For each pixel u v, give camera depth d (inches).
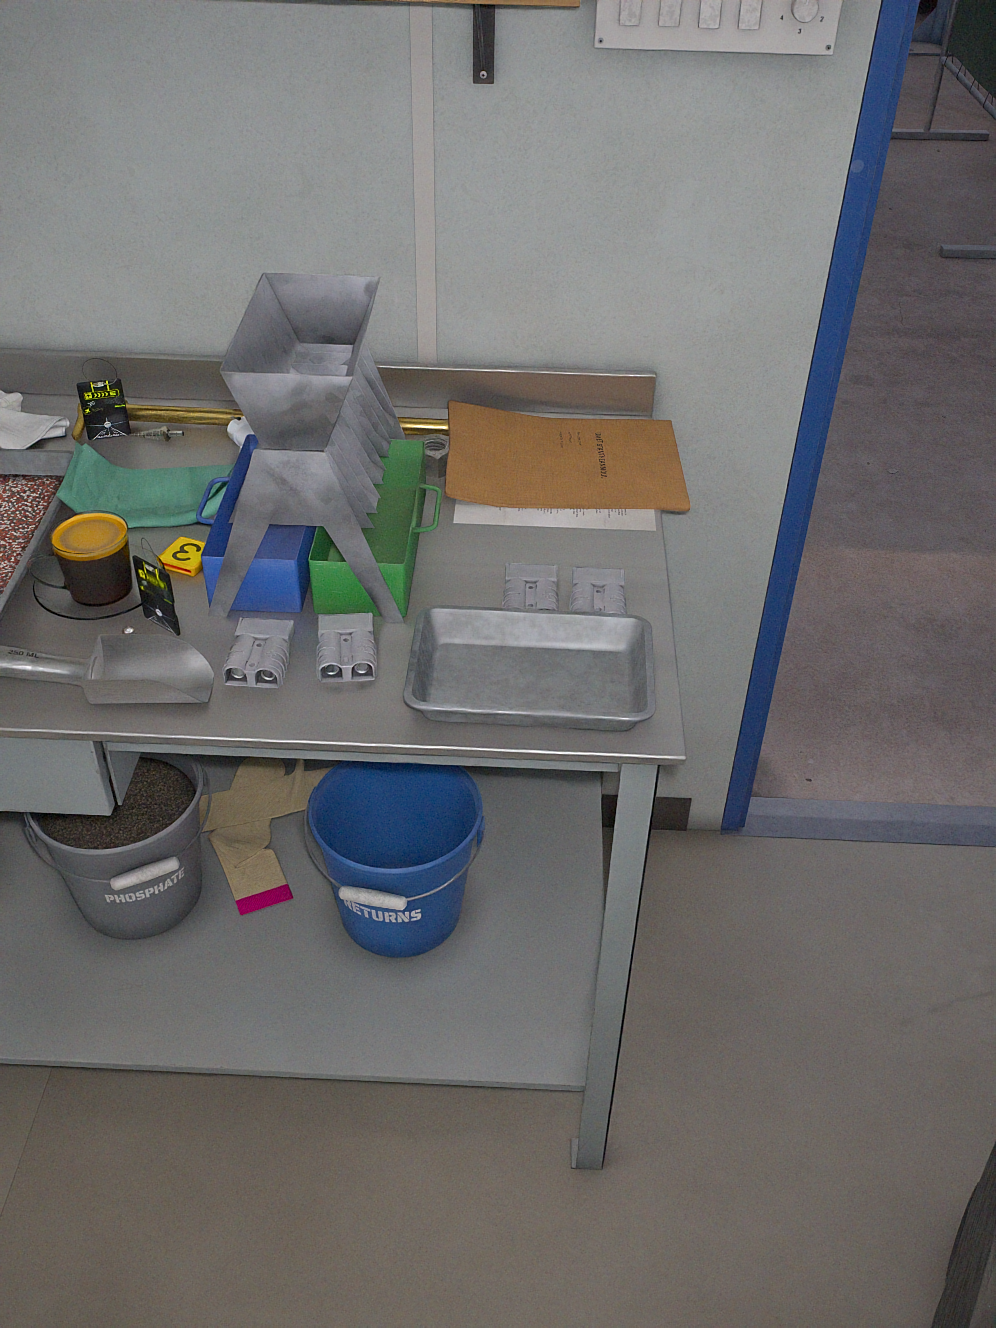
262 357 50.75
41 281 63.63
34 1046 64.84
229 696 49.08
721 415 66.87
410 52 55.97
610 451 63.27
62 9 55.43
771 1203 67.27
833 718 96.59
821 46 53.44
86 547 51.77
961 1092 72.47
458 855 65.06
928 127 200.03
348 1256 64.74
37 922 70.84
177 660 49.72
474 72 56.02
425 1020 66.42
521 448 62.92
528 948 70.07
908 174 188.64
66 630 51.99
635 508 59.56
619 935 55.42
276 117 58.00
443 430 63.90
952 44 190.02
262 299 52.33
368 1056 64.73
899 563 112.31
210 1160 68.55
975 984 78.16
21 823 76.47
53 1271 63.90
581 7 54.51
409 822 72.61
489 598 54.15
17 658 47.60
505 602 52.77
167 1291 63.25
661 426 65.31
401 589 52.05
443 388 65.84
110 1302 62.80
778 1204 67.23
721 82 56.22
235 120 58.17
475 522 58.53
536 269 62.14
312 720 48.12
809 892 83.49
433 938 69.02
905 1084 72.80
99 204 60.97
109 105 57.97
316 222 61.09
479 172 59.22
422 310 63.71
